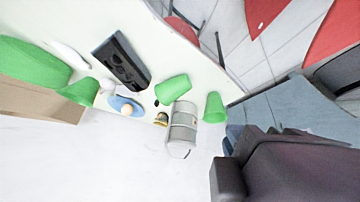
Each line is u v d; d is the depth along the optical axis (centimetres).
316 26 48.6
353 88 53.3
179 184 69.5
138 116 51.0
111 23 13.1
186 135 29.5
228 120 125.3
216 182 5.6
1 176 31.0
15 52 17.6
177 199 65.0
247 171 5.1
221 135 119.1
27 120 35.0
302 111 55.4
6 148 32.2
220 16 45.0
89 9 12.6
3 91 24.3
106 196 41.9
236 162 6.6
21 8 15.0
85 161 40.7
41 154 34.2
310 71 66.7
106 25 13.5
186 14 45.7
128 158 54.6
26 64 18.6
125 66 17.0
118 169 49.6
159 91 23.4
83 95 21.8
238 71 79.4
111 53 14.1
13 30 17.9
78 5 12.6
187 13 45.4
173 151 74.2
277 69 67.2
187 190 71.8
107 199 41.8
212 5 42.3
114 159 49.8
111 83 24.7
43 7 14.0
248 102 102.1
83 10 12.8
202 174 84.9
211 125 111.8
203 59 18.5
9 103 23.6
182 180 71.8
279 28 47.6
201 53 17.3
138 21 12.5
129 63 16.4
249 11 42.5
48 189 33.2
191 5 42.9
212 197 6.1
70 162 37.3
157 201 56.8
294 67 64.2
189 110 33.0
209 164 93.4
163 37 14.6
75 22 14.1
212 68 20.4
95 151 44.7
